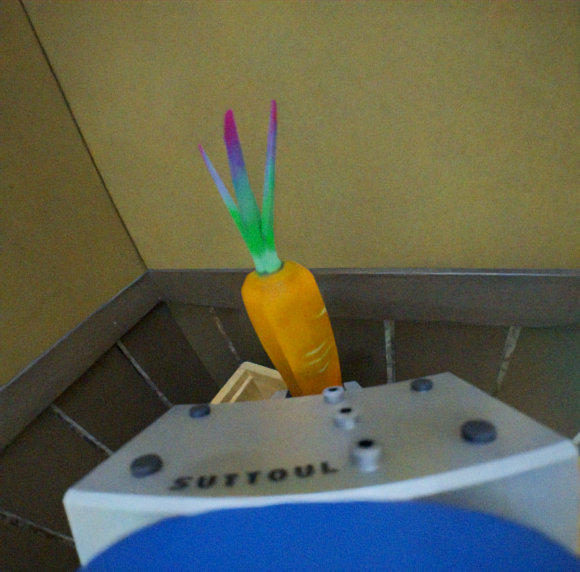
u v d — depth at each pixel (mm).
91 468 245
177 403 364
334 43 131
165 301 349
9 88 182
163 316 349
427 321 197
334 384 119
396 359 241
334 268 219
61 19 177
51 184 226
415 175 158
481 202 149
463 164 142
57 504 209
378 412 59
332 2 119
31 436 199
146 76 184
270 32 139
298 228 215
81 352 244
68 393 233
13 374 197
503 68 108
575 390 179
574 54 92
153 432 60
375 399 67
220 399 240
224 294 275
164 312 350
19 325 204
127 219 299
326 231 207
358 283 210
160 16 152
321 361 105
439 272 179
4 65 176
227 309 299
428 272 183
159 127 208
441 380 70
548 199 131
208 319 327
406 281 192
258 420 64
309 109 159
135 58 178
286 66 148
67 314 245
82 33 179
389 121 146
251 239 88
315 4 122
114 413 277
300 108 161
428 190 160
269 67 152
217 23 145
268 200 85
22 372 199
